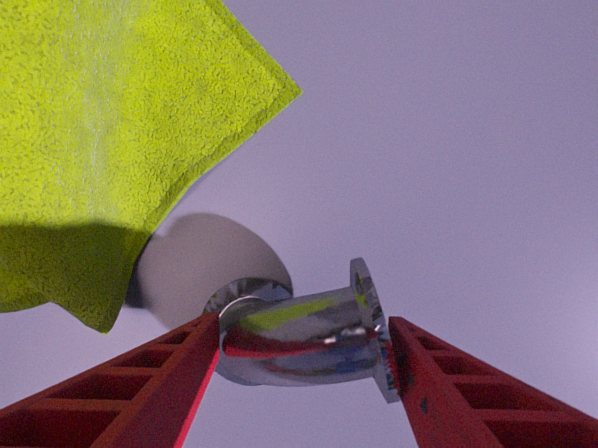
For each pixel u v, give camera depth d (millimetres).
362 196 166
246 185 167
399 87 167
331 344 111
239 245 166
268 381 123
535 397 78
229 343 130
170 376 86
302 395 163
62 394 78
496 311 163
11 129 120
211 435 164
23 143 123
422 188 165
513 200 164
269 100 166
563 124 165
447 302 163
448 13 168
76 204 141
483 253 164
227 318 139
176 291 166
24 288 140
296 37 169
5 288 139
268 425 163
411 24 168
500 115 165
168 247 167
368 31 168
